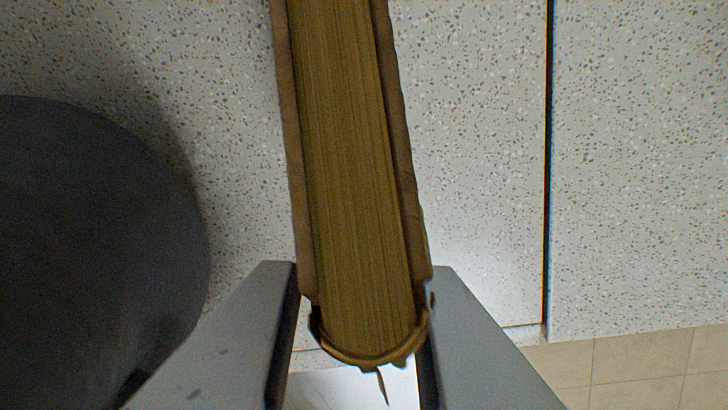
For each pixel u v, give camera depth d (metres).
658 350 1.453
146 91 0.286
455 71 0.281
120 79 0.283
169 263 0.249
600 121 0.294
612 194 0.316
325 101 0.073
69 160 0.224
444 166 0.307
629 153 0.303
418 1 0.265
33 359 0.170
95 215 0.224
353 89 0.074
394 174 0.073
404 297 0.069
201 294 0.283
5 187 0.206
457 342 0.076
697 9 0.266
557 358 1.466
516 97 0.288
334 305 0.068
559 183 0.312
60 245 0.205
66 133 0.231
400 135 0.070
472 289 0.349
